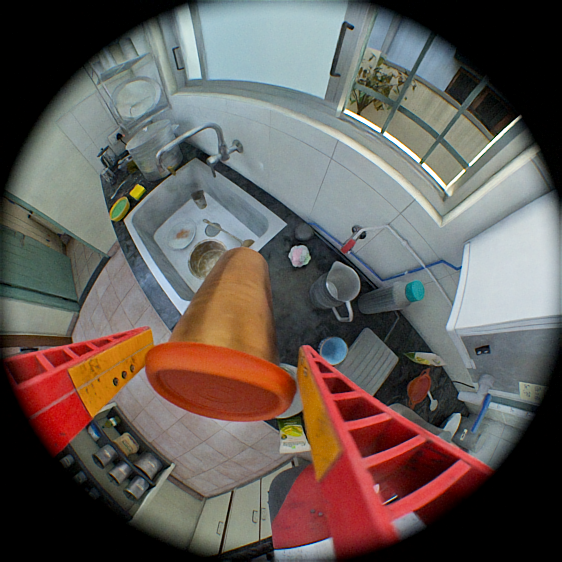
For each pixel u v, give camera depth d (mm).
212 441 1026
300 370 82
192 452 949
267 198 649
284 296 559
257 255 194
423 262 347
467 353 135
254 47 151
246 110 347
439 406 457
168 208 774
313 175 425
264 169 547
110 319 1214
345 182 370
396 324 558
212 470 895
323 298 454
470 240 190
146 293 527
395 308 389
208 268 767
